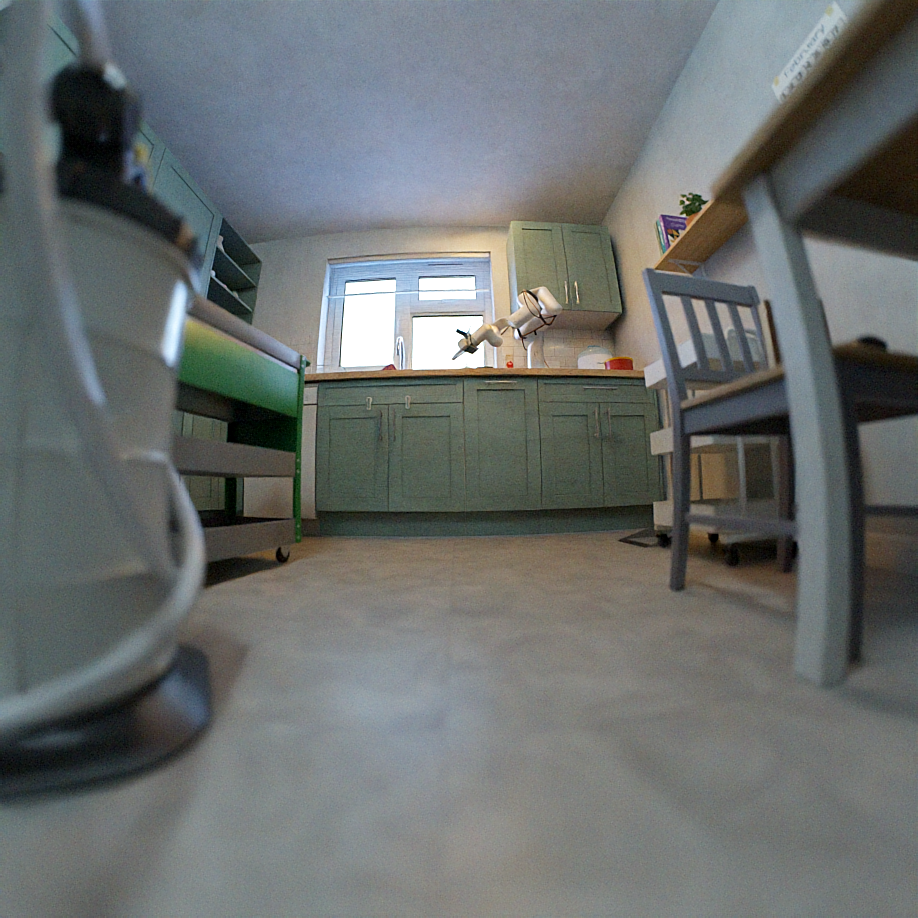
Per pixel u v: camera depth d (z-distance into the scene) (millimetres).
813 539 372
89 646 270
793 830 178
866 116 255
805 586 378
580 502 1960
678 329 1798
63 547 265
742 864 165
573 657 530
